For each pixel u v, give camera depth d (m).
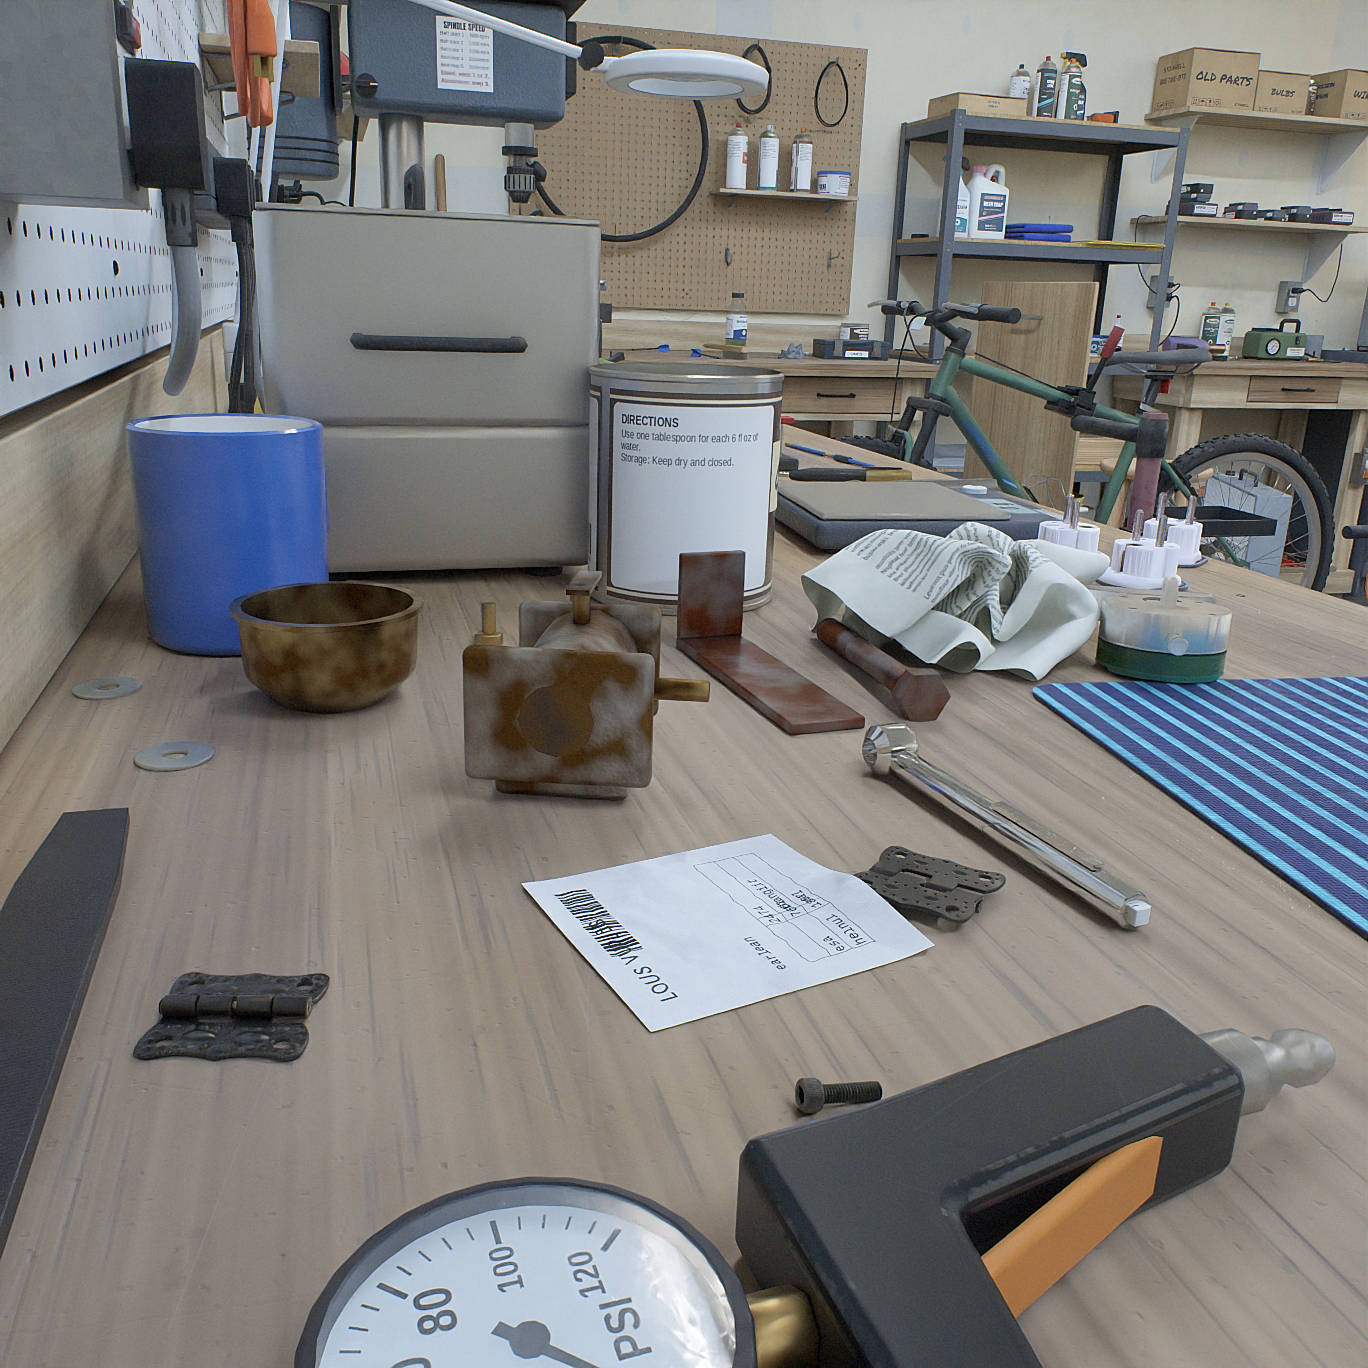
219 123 1.493
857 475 1.073
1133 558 0.718
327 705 0.461
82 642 0.547
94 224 0.620
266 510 0.519
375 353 0.625
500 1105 0.248
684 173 4.106
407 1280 0.178
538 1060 0.263
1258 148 4.678
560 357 0.651
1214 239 4.741
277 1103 0.247
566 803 0.395
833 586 0.557
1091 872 0.336
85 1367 0.186
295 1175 0.227
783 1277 0.190
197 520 0.511
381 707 0.478
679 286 4.213
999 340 3.793
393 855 0.355
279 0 1.196
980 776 0.430
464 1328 0.170
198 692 0.487
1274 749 0.461
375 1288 0.176
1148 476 2.592
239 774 0.409
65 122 0.401
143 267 0.785
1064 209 4.537
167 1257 0.207
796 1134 0.206
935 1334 0.167
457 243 0.620
